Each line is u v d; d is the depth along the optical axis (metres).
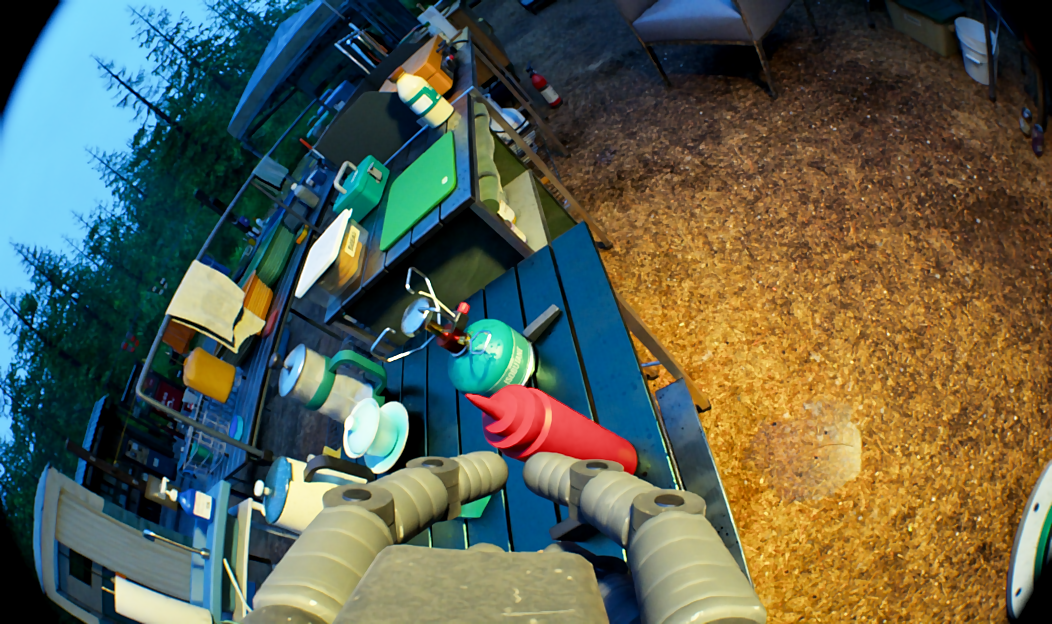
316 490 0.484
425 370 0.681
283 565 0.051
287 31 4.859
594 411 0.458
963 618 0.305
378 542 0.071
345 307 0.807
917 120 0.916
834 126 1.167
